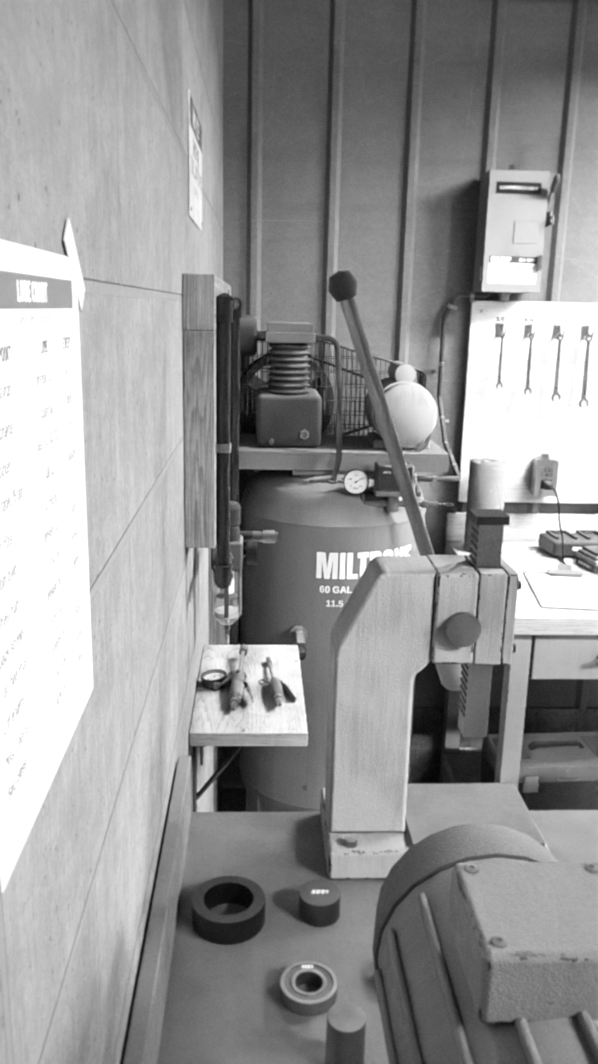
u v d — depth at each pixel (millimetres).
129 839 795
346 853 1125
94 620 611
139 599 844
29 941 444
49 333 463
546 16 2492
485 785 1275
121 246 711
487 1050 442
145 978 840
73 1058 556
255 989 950
